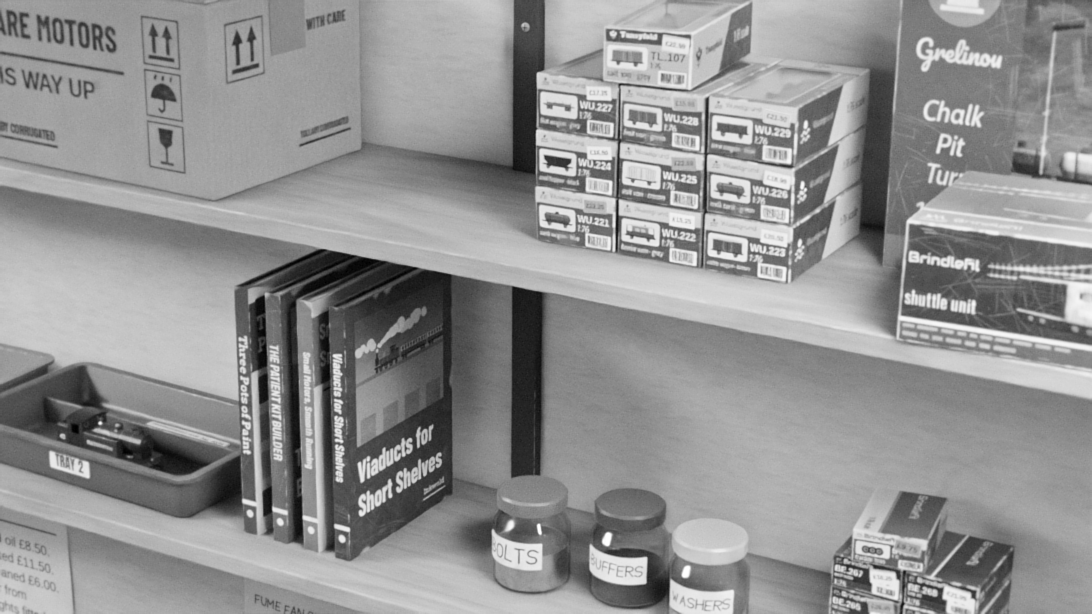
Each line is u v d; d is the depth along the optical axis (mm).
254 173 1765
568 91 1580
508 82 1826
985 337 1391
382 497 1836
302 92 1801
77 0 1745
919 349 1420
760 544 1828
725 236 1548
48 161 1819
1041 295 1365
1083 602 1685
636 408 1855
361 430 1786
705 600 1654
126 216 2107
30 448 1965
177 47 1699
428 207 1719
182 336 2115
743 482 1819
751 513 1824
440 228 1662
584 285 1546
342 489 1788
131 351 2158
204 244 2064
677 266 1574
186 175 1734
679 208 1563
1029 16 1464
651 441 1857
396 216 1693
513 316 1878
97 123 1773
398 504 1863
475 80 1843
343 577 1779
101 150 1780
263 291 1797
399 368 1823
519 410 1905
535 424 1901
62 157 1808
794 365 1760
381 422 1813
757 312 1477
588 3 1762
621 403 1862
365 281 1813
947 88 1510
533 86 1797
